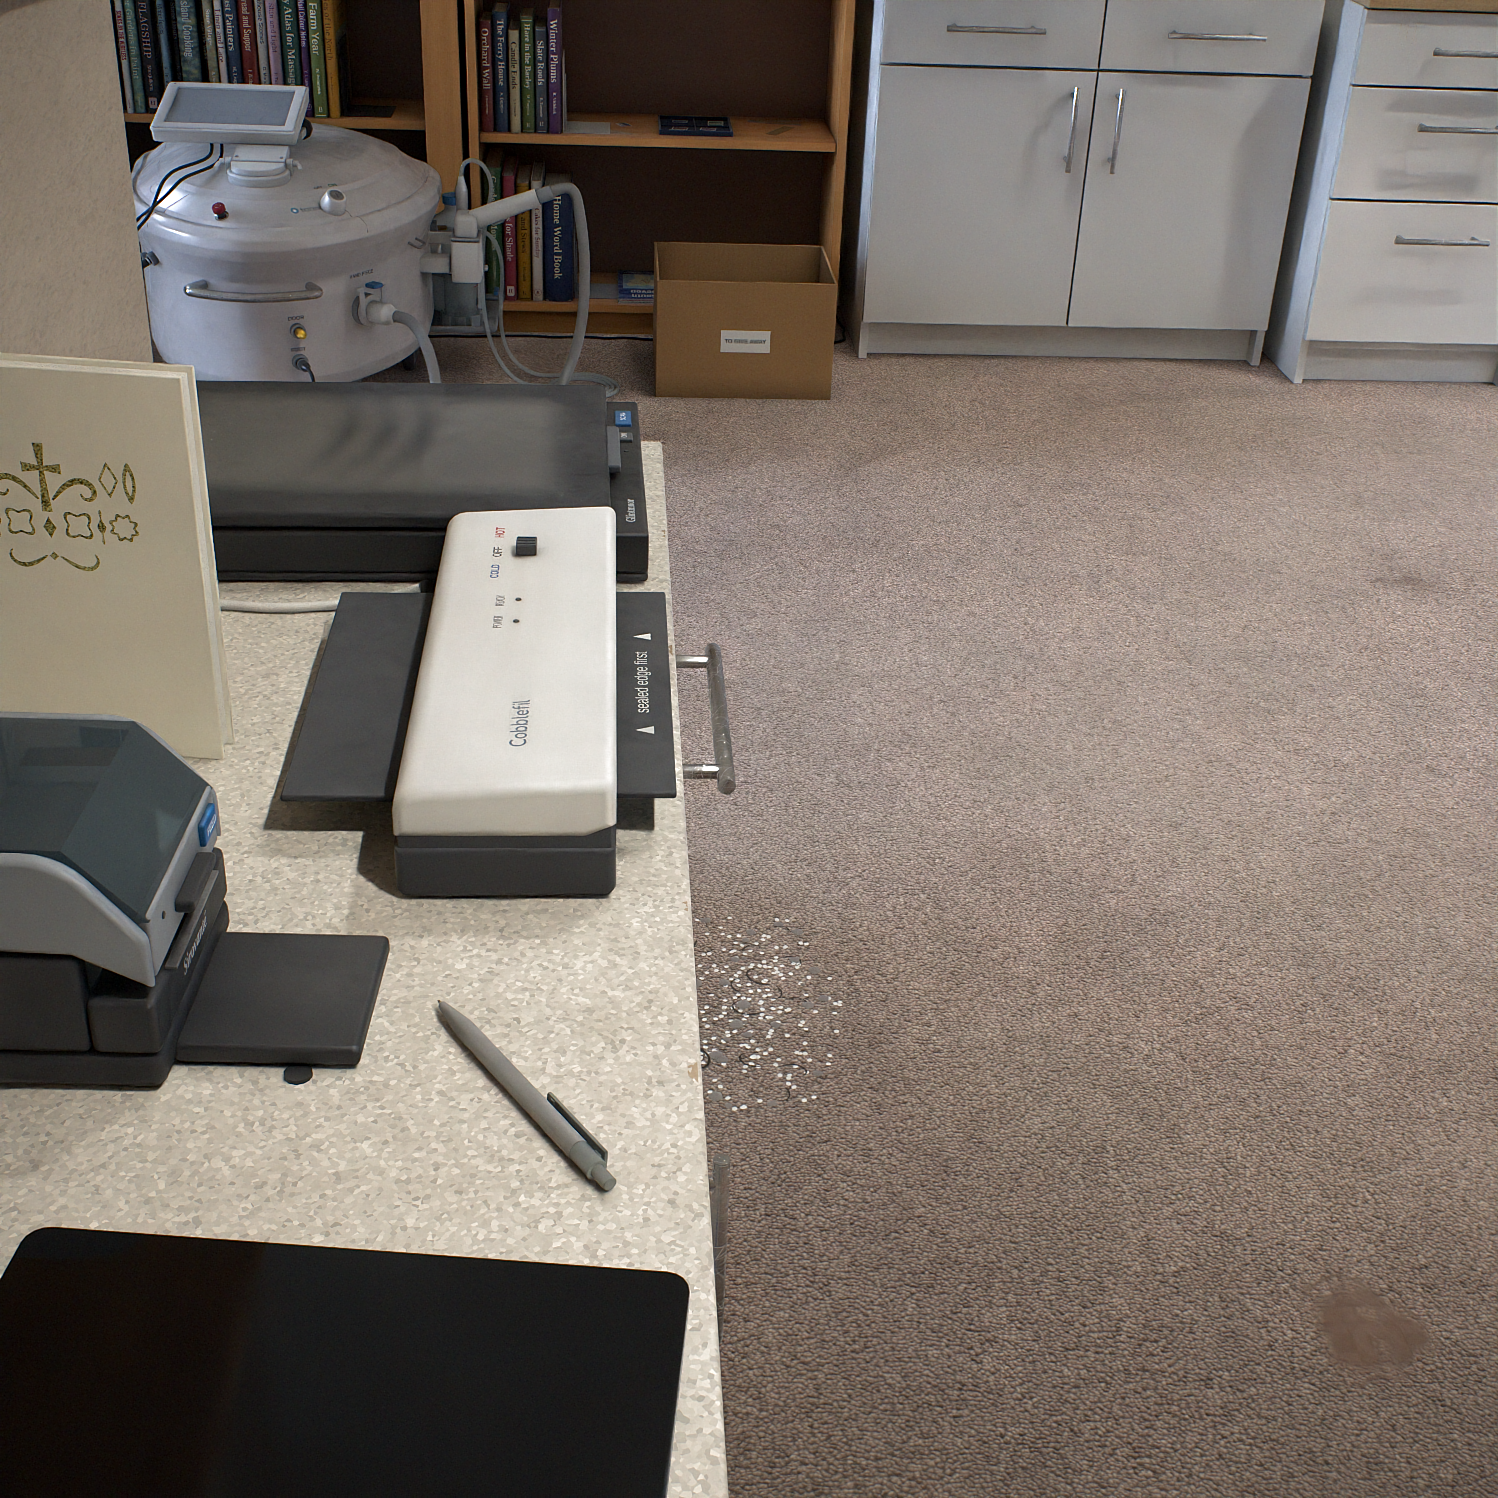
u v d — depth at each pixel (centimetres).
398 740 97.7
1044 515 338.9
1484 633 302.5
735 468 353.2
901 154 392.1
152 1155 73.9
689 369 384.3
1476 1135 195.0
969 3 378.4
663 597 113.8
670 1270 69.6
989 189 396.8
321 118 396.9
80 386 91.0
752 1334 167.5
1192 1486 155.1
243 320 334.6
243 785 98.6
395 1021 81.8
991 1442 158.2
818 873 233.3
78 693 99.5
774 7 414.9
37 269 152.3
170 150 355.4
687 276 404.6
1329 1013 212.3
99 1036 75.4
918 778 254.7
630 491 126.9
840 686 277.4
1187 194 400.1
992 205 398.5
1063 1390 163.4
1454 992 216.8
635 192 432.6
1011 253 403.8
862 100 409.1
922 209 398.0
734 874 232.3
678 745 104.2
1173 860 239.2
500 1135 75.7
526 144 425.8
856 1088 197.6
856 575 312.5
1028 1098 197.3
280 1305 66.2
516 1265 68.3
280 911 88.7
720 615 297.0
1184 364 420.2
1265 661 290.4
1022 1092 198.1
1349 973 219.2
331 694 101.8
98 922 72.7
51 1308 65.6
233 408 134.1
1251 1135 193.6
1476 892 235.5
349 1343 64.8
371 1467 60.4
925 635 293.6
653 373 399.9
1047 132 391.8
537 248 412.8
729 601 301.7
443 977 84.7
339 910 89.0
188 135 336.8
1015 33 377.8
